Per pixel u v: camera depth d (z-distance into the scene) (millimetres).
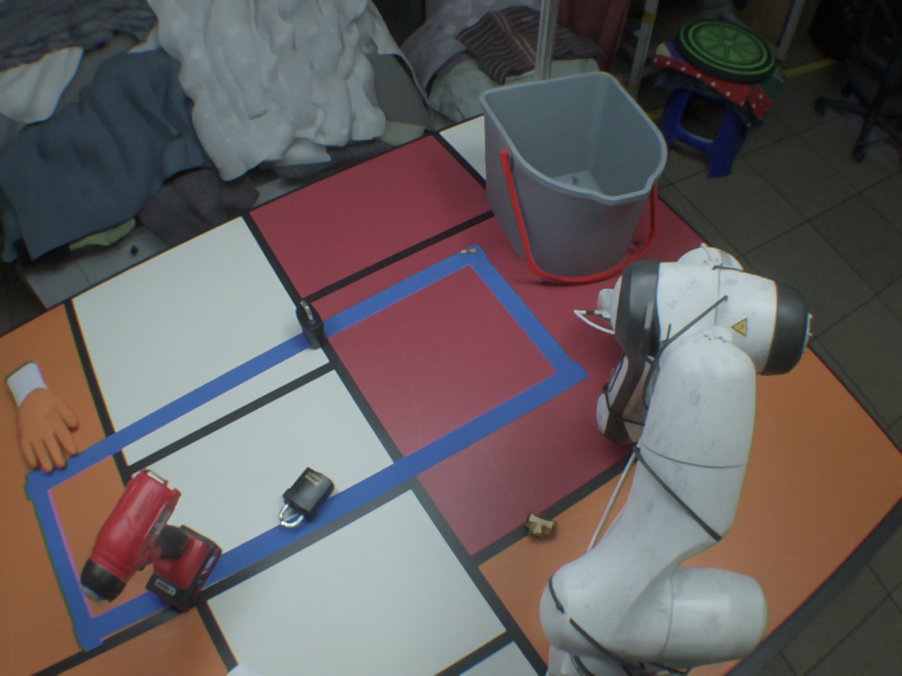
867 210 2693
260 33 1783
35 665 909
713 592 644
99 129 1738
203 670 934
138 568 807
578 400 1209
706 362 596
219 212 2025
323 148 2050
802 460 1138
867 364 2238
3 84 1529
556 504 1100
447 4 2588
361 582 1025
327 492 1079
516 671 949
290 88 1873
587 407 1201
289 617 989
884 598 1755
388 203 1471
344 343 1270
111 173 1804
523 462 1142
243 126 1865
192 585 972
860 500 1090
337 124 1951
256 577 1023
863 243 2577
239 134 1845
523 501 1103
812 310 2371
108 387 1208
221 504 1090
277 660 950
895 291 2436
